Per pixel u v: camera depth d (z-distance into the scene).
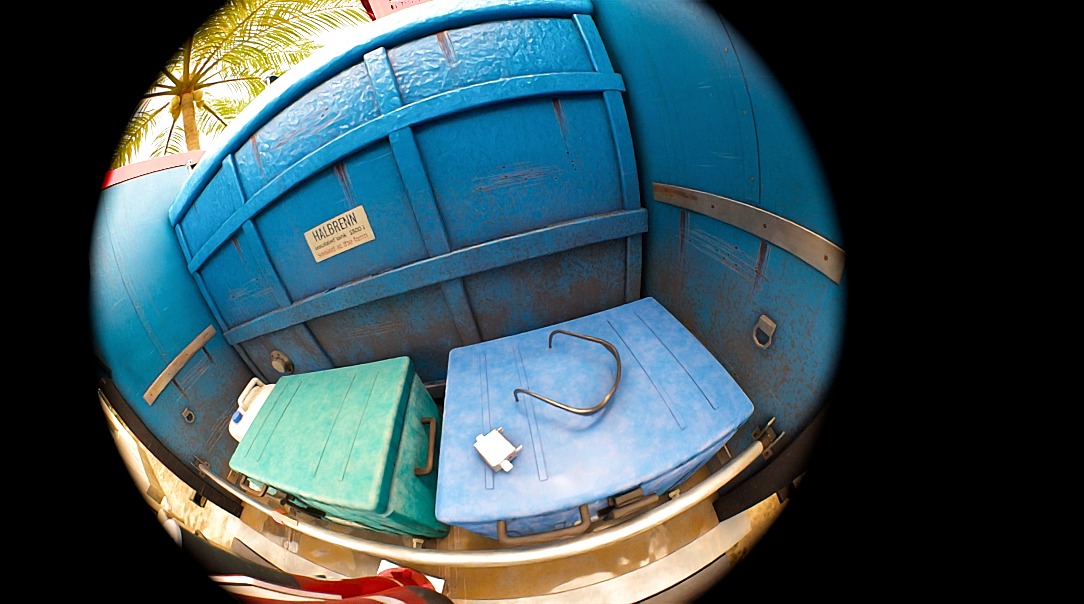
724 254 0.310
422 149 0.511
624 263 0.644
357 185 0.547
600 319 0.533
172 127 1.134
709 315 0.390
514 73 0.411
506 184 0.552
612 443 0.281
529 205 0.576
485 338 0.775
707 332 0.402
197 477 0.353
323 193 0.551
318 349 0.795
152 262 0.412
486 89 0.422
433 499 0.472
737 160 0.196
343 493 0.304
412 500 0.390
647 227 0.562
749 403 0.190
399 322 0.748
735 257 0.279
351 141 0.474
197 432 0.479
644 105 0.372
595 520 0.374
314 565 0.335
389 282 0.654
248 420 0.583
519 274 0.668
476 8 0.294
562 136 0.486
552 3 0.267
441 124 0.481
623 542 0.299
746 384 0.258
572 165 0.520
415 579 0.322
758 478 0.128
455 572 0.351
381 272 0.654
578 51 0.359
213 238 0.565
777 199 0.137
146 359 0.331
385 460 0.374
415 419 0.552
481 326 0.752
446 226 0.605
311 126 0.456
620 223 0.562
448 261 0.625
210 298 0.701
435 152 0.515
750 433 0.214
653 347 0.400
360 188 0.552
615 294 0.695
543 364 0.475
